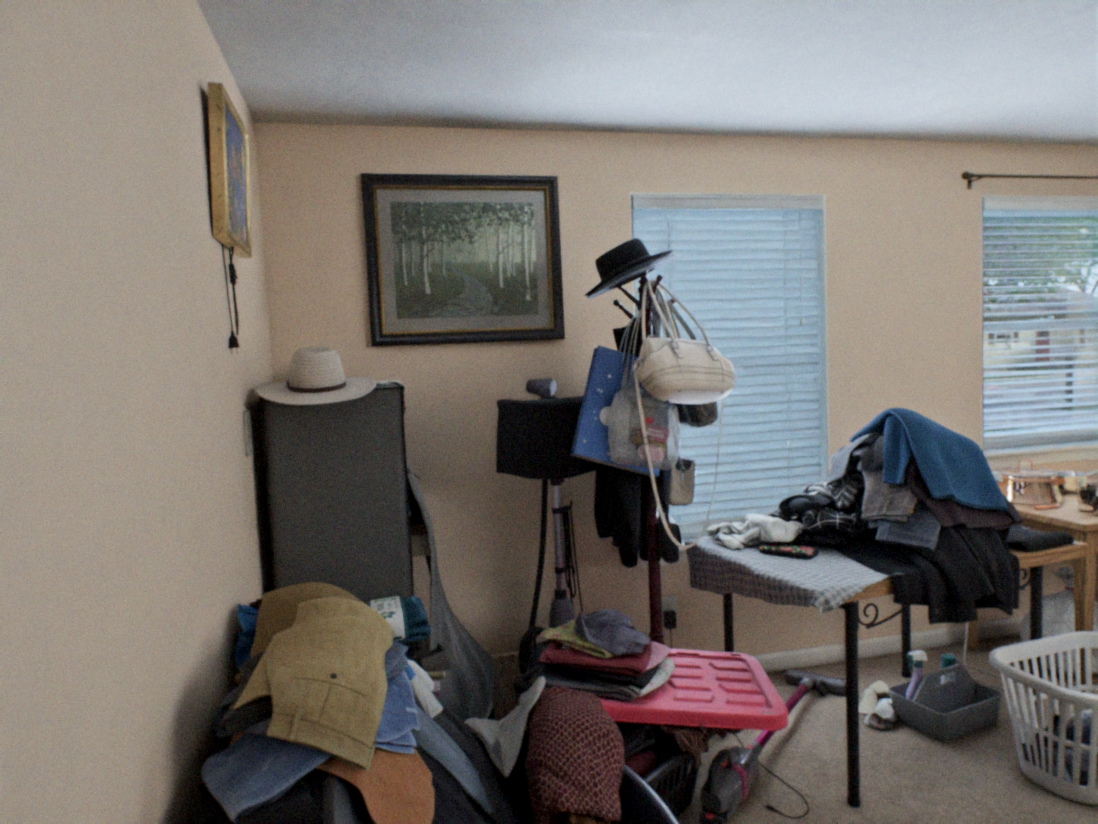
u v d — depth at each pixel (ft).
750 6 6.651
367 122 9.303
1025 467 11.134
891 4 6.737
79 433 3.138
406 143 9.549
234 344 6.560
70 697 2.890
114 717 3.332
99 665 3.198
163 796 3.956
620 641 7.886
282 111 8.776
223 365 6.273
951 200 11.478
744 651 11.134
